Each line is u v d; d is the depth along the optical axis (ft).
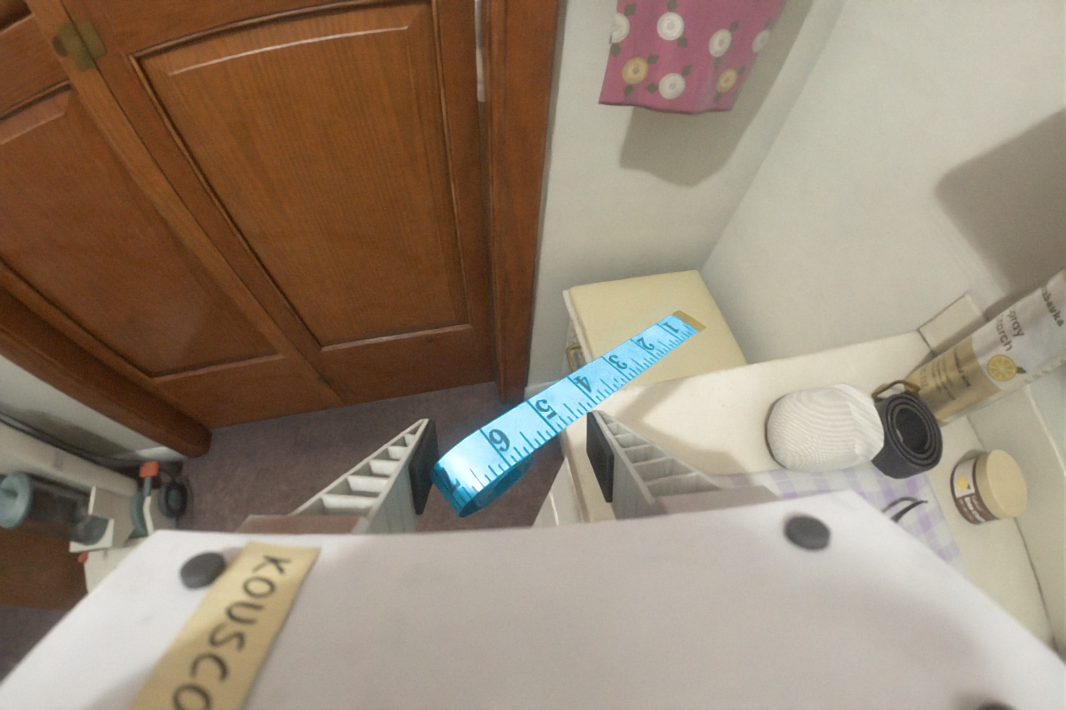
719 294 2.666
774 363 1.181
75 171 1.250
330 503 0.279
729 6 1.040
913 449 1.023
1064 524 0.808
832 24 1.327
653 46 1.164
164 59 1.085
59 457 2.139
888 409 1.020
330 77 1.378
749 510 0.186
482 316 3.075
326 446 3.719
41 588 2.191
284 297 2.391
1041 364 0.738
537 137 1.594
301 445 3.697
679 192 2.111
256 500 3.409
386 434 3.832
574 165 1.825
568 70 1.412
